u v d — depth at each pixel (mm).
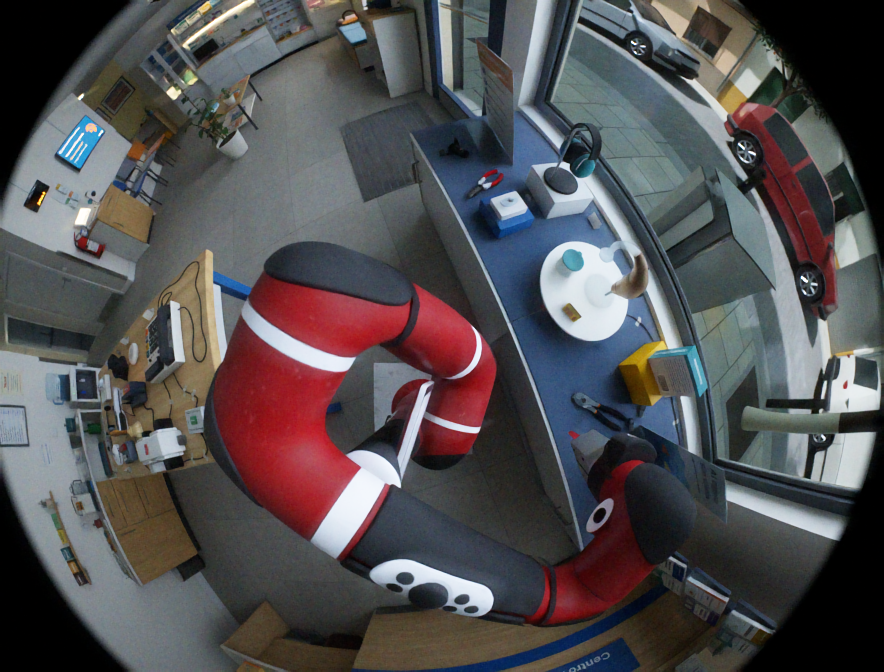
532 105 841
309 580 1181
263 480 148
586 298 679
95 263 1045
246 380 144
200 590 1005
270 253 1504
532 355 722
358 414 1326
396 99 1655
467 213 794
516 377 980
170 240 1677
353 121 1637
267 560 1213
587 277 687
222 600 1126
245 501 1288
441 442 468
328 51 2022
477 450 1262
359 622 1105
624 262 738
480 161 823
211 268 607
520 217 718
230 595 1144
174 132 2154
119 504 642
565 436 682
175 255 1631
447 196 812
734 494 354
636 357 641
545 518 1174
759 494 249
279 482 151
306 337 152
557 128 813
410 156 1527
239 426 146
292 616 1115
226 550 1229
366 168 1538
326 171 1568
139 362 569
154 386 547
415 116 1595
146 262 1698
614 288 588
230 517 1274
